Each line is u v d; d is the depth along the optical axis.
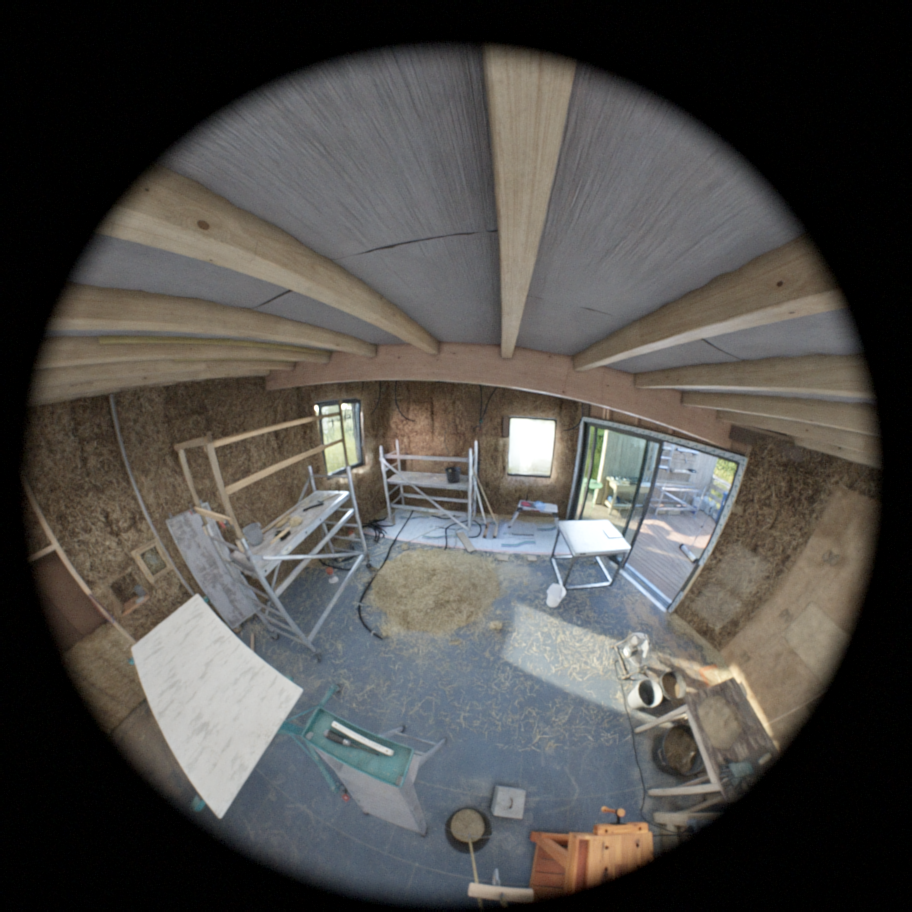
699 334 0.299
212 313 0.403
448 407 4.254
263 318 0.649
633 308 0.462
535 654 1.774
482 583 2.780
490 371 1.615
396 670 1.660
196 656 0.398
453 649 1.940
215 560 1.541
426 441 4.561
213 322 0.423
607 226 0.196
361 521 4.387
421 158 0.122
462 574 2.794
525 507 4.064
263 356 1.116
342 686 1.383
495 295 0.701
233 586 1.683
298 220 0.208
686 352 0.557
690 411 1.220
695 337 0.324
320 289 0.438
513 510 4.651
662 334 0.432
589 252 0.295
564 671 1.503
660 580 2.269
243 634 1.568
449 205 0.235
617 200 0.128
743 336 0.234
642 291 0.351
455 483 4.050
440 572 2.712
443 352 1.637
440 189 0.192
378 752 0.330
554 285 0.508
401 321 0.958
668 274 0.235
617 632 1.754
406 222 0.282
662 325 0.418
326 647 1.781
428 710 1.265
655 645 1.391
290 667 1.414
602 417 3.160
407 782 0.269
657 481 4.024
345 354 1.804
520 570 3.127
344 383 3.535
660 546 2.999
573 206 0.182
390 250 0.401
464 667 1.716
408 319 1.031
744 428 0.930
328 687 1.334
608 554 2.242
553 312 0.732
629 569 2.689
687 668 0.960
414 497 5.107
